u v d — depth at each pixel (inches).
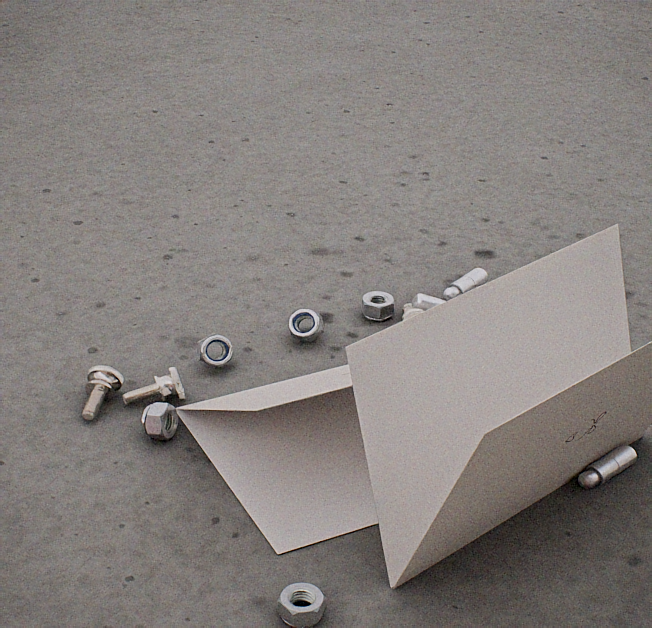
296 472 25.10
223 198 35.50
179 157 37.78
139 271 31.88
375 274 32.02
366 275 31.96
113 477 24.90
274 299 30.86
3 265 31.99
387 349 21.41
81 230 33.69
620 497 24.72
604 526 23.98
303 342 29.23
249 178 36.65
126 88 42.39
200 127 39.73
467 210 35.20
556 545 23.49
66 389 27.42
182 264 32.24
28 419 26.46
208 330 29.58
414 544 22.64
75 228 33.78
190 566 22.80
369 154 38.27
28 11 48.96
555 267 23.83
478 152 38.57
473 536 23.35
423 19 49.20
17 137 38.76
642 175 37.42
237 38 46.86
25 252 32.59
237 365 28.36
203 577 22.56
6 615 21.67
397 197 35.80
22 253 32.54
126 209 34.79
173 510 24.10
